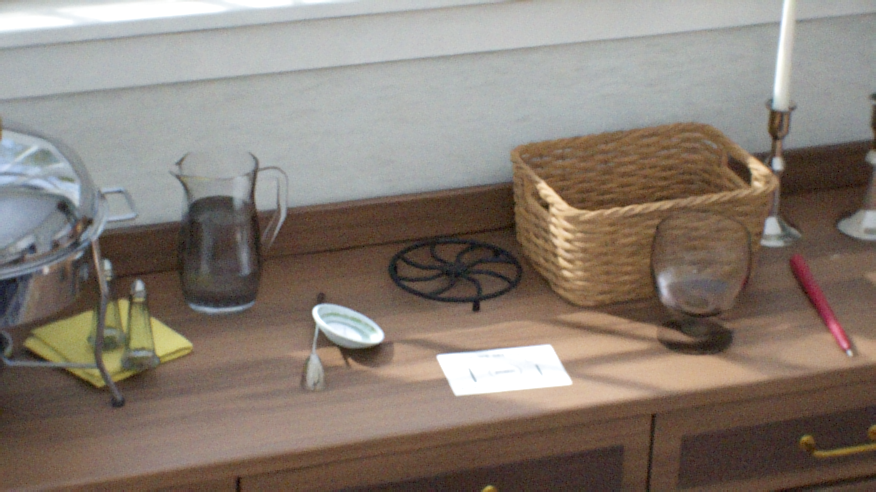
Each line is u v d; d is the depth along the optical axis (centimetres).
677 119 339.6
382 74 321.1
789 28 320.1
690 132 333.2
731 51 337.6
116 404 286.1
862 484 312.2
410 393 291.4
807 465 307.4
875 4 340.0
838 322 308.2
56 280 273.7
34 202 269.3
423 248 327.5
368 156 325.9
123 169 314.8
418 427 284.1
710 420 299.2
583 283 310.7
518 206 323.7
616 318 310.6
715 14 332.0
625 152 330.6
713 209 312.1
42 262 268.8
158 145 314.9
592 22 326.2
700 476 302.3
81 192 275.6
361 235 326.2
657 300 315.5
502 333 306.0
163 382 292.1
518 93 329.3
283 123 319.5
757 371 298.9
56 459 275.3
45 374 293.1
